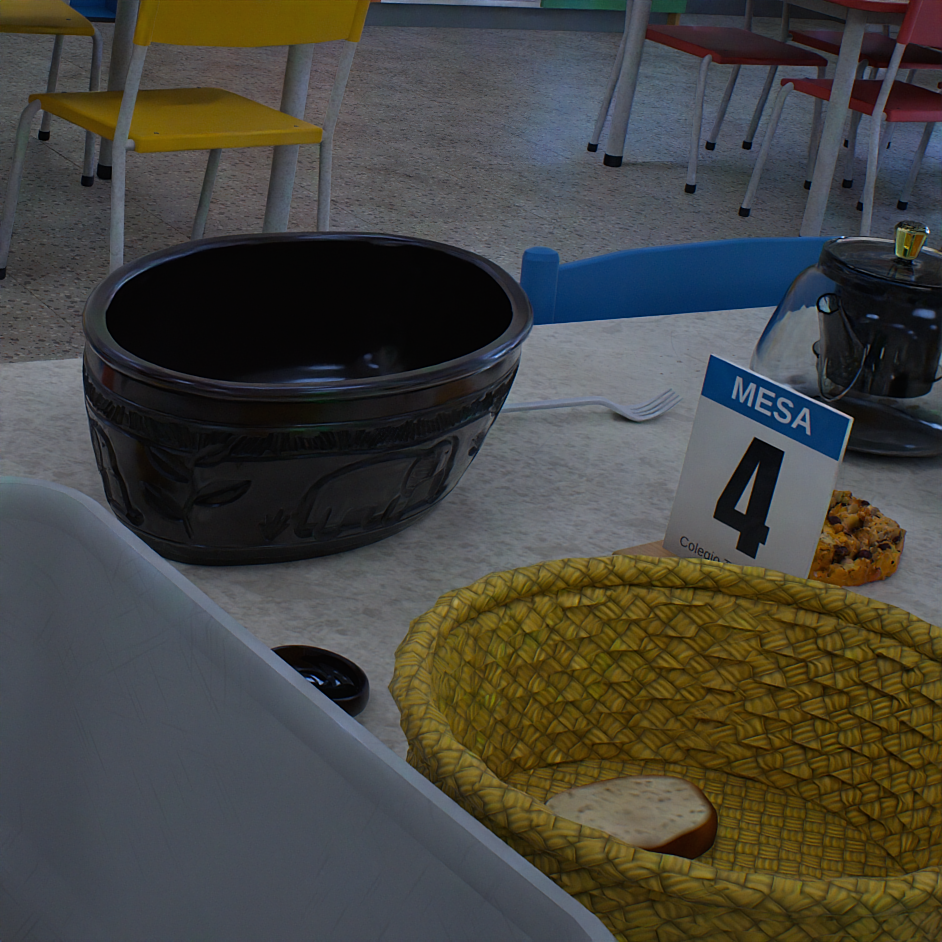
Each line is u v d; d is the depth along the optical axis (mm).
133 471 836
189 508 834
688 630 705
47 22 3624
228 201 3731
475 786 542
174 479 827
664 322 1285
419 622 640
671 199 4137
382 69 5217
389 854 465
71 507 606
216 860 530
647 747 712
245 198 3766
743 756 705
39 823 619
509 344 894
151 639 565
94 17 5487
